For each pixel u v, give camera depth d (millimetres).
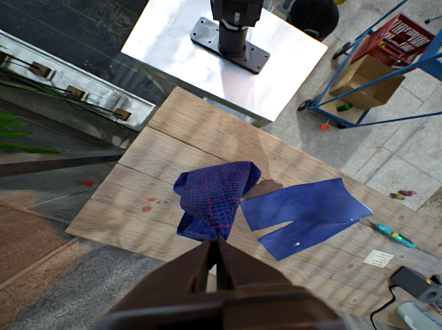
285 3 959
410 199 1456
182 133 282
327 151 1247
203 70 286
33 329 186
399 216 387
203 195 174
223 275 51
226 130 290
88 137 955
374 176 1352
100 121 1008
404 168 1371
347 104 886
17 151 503
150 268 326
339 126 1176
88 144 851
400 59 782
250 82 300
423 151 1355
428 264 439
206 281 67
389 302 451
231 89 299
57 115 973
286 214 344
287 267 380
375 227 375
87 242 318
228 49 259
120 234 311
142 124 750
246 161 287
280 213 341
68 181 475
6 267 228
